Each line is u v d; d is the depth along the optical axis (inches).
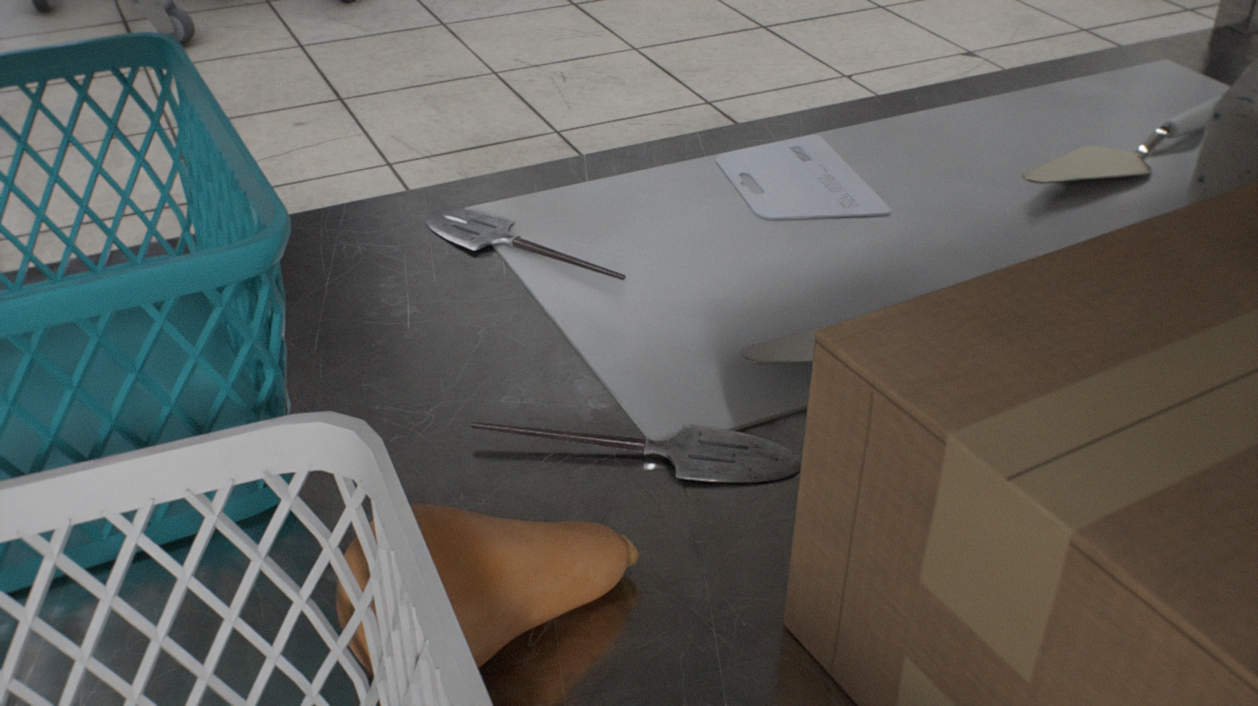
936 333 16.05
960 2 72.74
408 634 13.42
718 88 61.60
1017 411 14.66
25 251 25.89
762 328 26.00
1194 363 15.51
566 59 64.79
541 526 18.62
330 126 57.56
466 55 65.20
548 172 32.35
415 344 25.61
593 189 31.33
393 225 29.90
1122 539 12.83
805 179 31.66
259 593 19.68
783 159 32.64
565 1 72.53
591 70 63.52
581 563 18.57
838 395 16.07
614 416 23.60
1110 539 12.83
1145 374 15.31
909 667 16.37
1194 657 11.92
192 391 23.87
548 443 22.90
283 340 20.47
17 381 17.48
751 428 23.31
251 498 20.80
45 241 48.35
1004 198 31.03
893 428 15.22
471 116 58.59
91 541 19.75
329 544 15.17
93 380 24.16
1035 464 13.84
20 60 24.33
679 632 19.04
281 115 58.59
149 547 14.37
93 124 57.64
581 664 18.50
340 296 27.17
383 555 14.10
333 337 25.82
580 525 19.15
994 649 14.64
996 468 13.78
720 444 22.71
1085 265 17.54
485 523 17.81
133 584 19.83
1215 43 40.58
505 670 18.39
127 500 14.01
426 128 57.42
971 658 15.09
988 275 17.29
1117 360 15.56
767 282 27.57
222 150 21.73
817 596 18.01
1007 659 14.47
